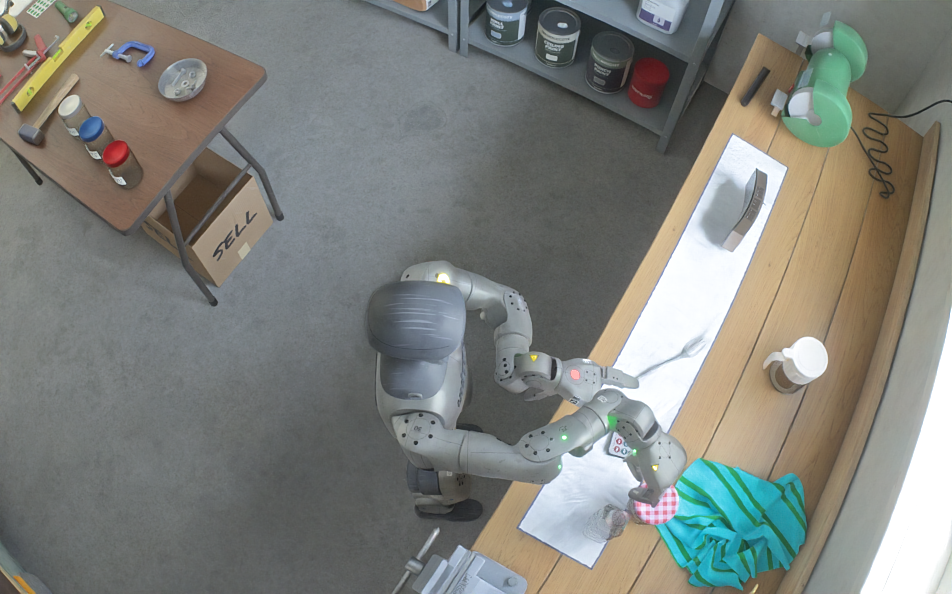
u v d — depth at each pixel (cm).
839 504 122.7
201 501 212.6
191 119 181.1
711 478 133.7
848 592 99.3
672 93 264.9
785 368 135.0
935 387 101.2
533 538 129.7
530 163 263.9
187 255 229.9
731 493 132.3
